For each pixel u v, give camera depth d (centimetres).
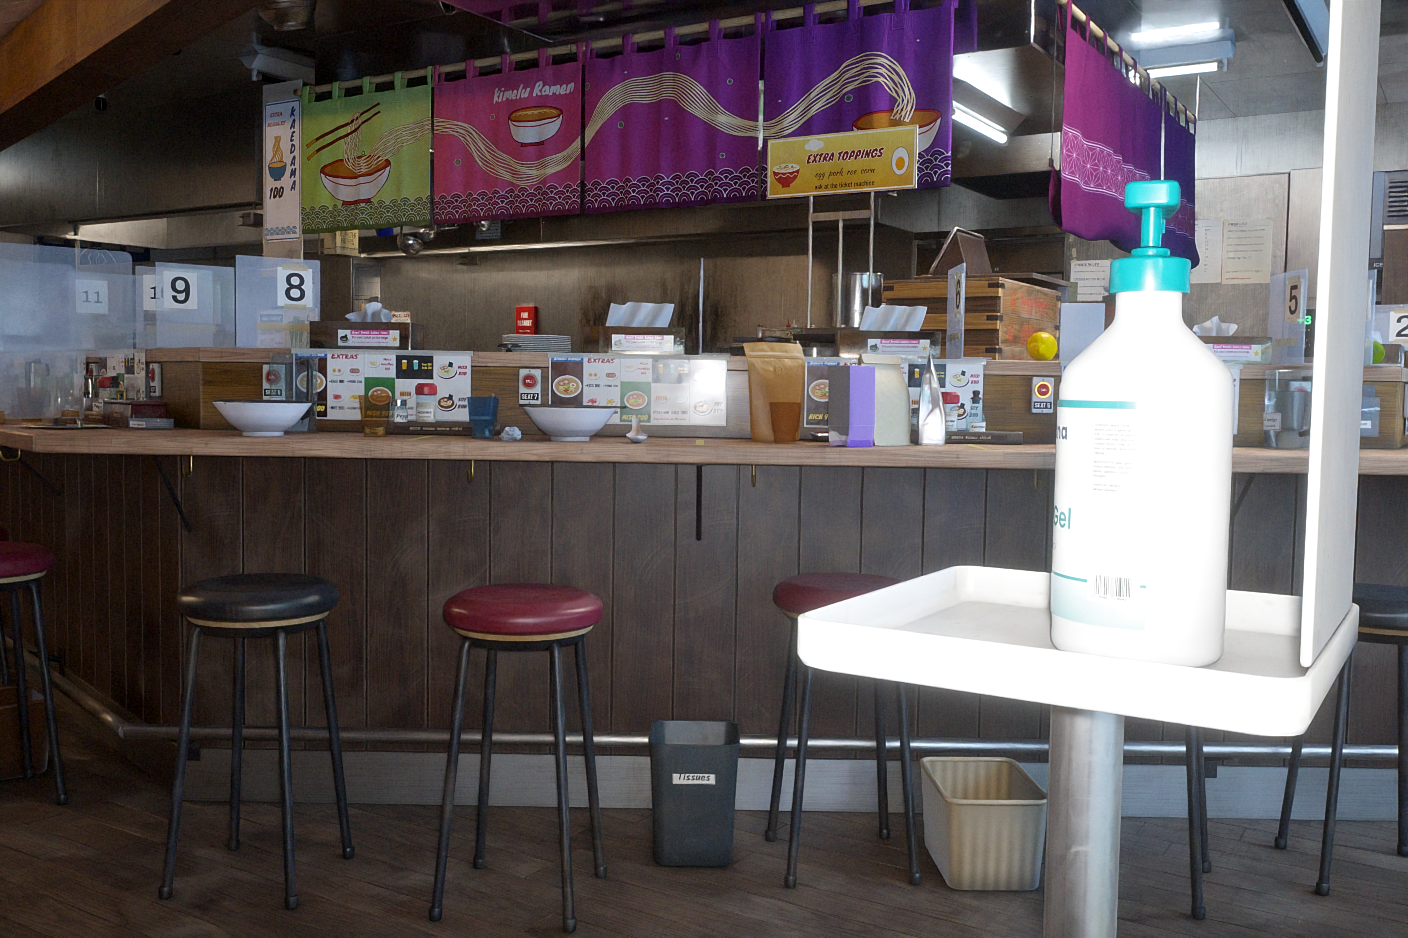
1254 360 306.2
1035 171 635.8
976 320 370.9
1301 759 304.6
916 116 387.6
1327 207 43.9
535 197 467.9
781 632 303.0
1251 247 588.3
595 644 303.3
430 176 520.8
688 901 251.1
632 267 873.1
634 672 303.7
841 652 52.0
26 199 747.0
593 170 451.9
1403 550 301.4
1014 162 641.2
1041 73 410.7
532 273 920.7
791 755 304.9
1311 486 44.6
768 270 816.2
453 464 300.7
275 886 255.2
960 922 243.4
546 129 462.7
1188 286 53.5
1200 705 44.5
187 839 280.2
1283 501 300.8
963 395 304.8
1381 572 301.8
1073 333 311.9
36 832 283.0
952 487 300.8
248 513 301.6
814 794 305.2
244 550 302.1
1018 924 242.9
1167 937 238.2
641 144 441.6
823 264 795.0
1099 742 55.2
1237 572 301.9
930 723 304.3
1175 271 52.9
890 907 249.9
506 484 301.0
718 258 835.9
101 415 332.3
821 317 797.4
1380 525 301.1
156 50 442.9
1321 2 464.1
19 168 749.5
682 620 302.9
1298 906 253.7
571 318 903.4
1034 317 396.2
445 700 304.2
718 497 301.1
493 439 278.9
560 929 237.3
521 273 926.2
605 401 305.1
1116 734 55.5
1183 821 302.8
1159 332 52.7
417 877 261.0
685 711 304.3
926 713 304.1
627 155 443.7
